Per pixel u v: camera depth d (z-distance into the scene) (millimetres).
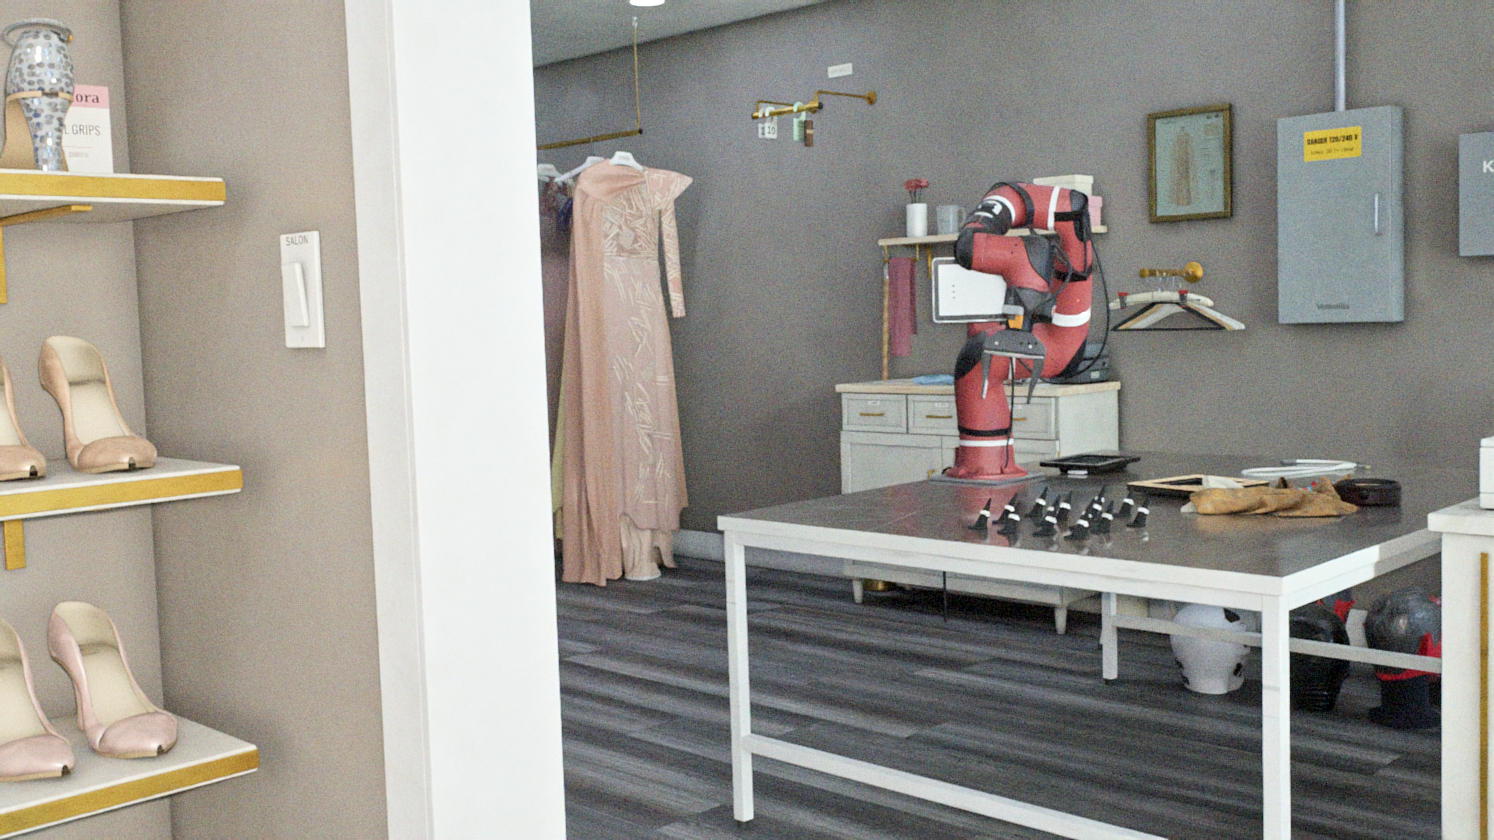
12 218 1554
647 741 3970
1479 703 2454
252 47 1509
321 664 1505
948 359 5792
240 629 1626
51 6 1671
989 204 3244
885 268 5952
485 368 1375
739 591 3237
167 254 1684
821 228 6206
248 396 1572
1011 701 4245
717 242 6650
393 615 1370
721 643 5106
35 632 1676
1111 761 3666
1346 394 4698
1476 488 3267
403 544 1349
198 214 1622
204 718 1708
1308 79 4708
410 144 1311
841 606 5665
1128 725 3969
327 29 1404
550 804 1444
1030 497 3366
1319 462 3842
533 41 6782
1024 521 3005
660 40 6814
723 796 3501
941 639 5055
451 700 1358
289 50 1457
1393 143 4455
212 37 1569
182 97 1628
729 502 6722
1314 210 4620
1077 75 5294
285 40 1461
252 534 1590
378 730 1435
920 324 5876
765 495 6557
